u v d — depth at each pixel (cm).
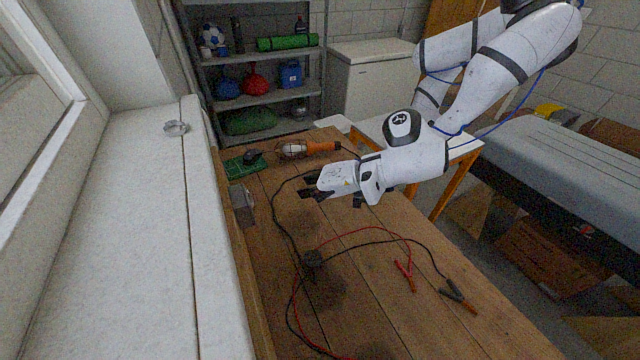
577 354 124.1
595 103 228.1
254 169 91.3
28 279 22.4
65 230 29.0
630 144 207.9
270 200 80.0
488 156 143.0
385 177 49.6
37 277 23.3
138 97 51.5
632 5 194.0
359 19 261.7
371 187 47.8
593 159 120.1
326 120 234.9
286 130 265.1
